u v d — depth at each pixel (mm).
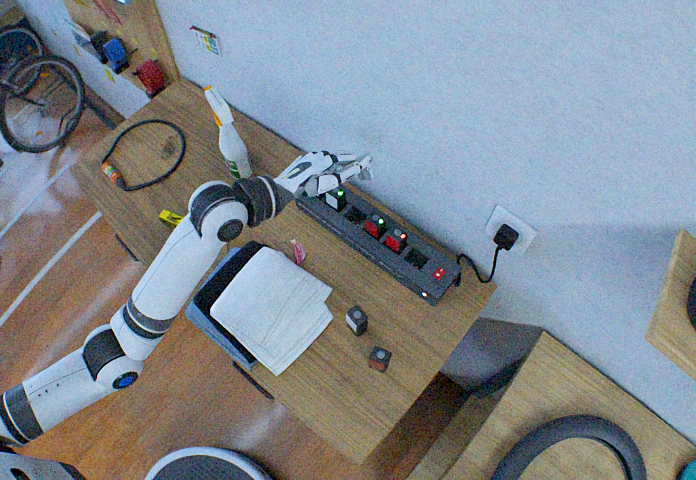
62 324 1699
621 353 688
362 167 610
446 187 747
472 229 781
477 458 698
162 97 1119
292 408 711
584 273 632
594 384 751
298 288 795
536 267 719
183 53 1074
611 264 571
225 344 761
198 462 1205
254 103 1013
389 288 822
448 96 585
